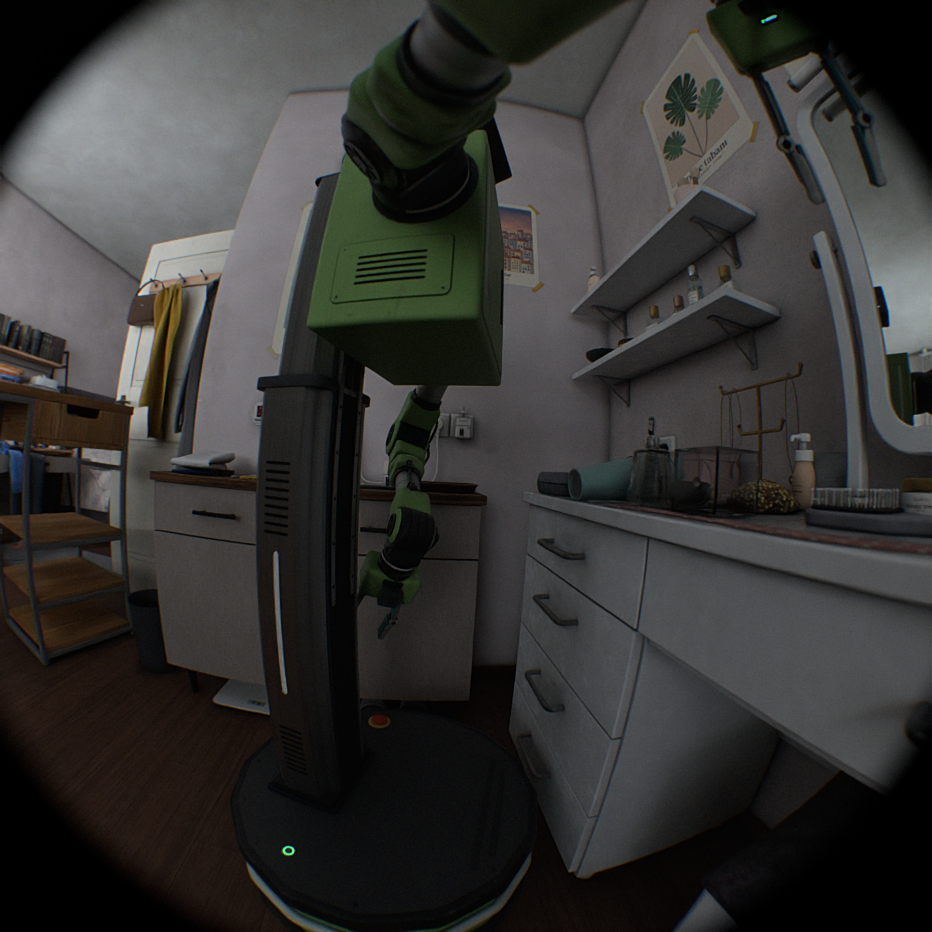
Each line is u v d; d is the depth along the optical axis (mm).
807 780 342
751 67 146
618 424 1360
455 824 396
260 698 947
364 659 929
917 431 234
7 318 1354
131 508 1482
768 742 437
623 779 395
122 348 3055
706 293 848
